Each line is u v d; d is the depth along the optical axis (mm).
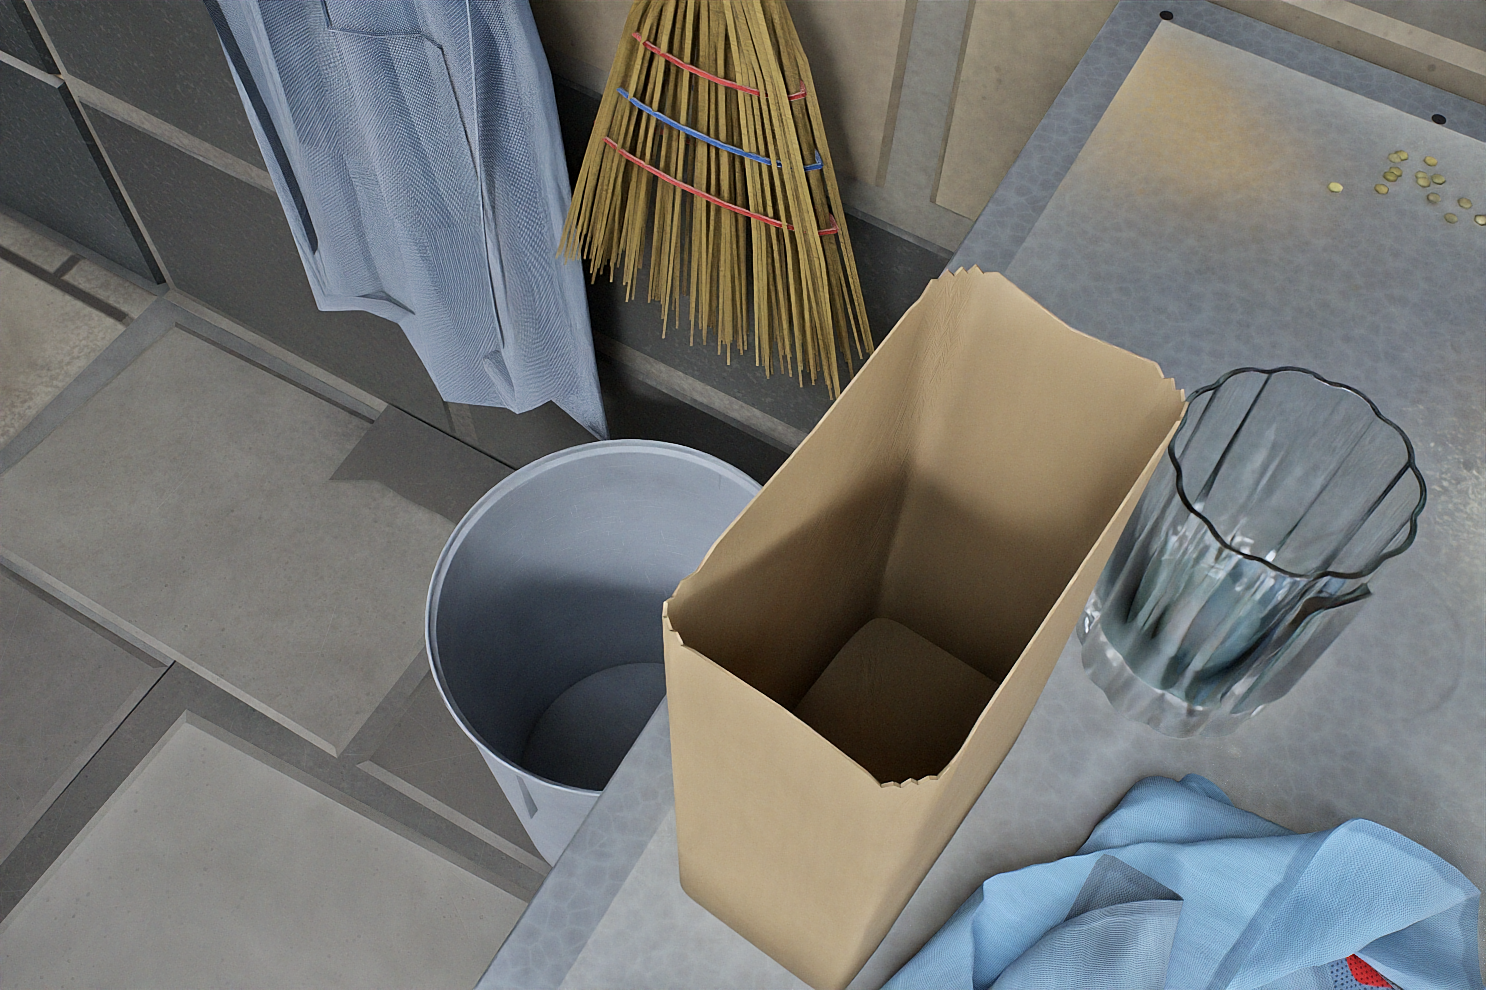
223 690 1293
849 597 410
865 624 446
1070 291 522
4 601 1329
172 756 1254
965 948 373
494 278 1003
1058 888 393
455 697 966
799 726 251
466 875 1207
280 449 1424
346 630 1323
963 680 437
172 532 1372
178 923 1180
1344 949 377
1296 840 379
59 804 1235
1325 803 423
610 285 1055
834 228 761
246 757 1255
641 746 427
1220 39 593
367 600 1340
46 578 1346
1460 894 388
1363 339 513
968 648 432
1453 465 486
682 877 390
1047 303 518
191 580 1346
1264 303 521
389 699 1292
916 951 398
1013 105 724
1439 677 445
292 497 1396
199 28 1080
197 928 1178
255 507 1389
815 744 252
